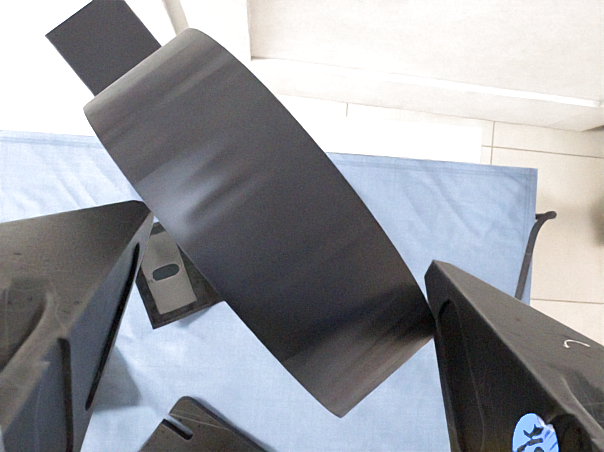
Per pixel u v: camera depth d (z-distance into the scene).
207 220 0.075
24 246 0.069
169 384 0.412
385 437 0.430
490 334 0.083
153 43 0.154
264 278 0.076
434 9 0.788
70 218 0.083
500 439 0.075
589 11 0.744
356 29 0.893
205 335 0.414
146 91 0.085
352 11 0.823
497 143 1.391
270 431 0.421
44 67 1.271
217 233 0.075
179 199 0.075
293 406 0.422
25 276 0.062
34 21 1.267
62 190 0.402
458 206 0.435
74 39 0.151
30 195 0.400
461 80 1.113
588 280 1.422
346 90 1.226
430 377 0.434
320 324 0.080
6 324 0.056
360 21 0.858
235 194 0.075
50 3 1.271
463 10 0.782
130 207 0.095
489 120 1.388
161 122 0.080
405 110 1.364
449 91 1.155
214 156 0.076
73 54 0.151
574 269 1.417
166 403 0.412
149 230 0.099
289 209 0.076
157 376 0.411
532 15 0.775
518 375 0.074
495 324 0.084
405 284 0.084
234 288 0.075
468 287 0.098
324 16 0.852
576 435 0.062
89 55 0.152
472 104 1.242
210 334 0.415
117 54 0.153
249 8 0.848
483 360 0.083
